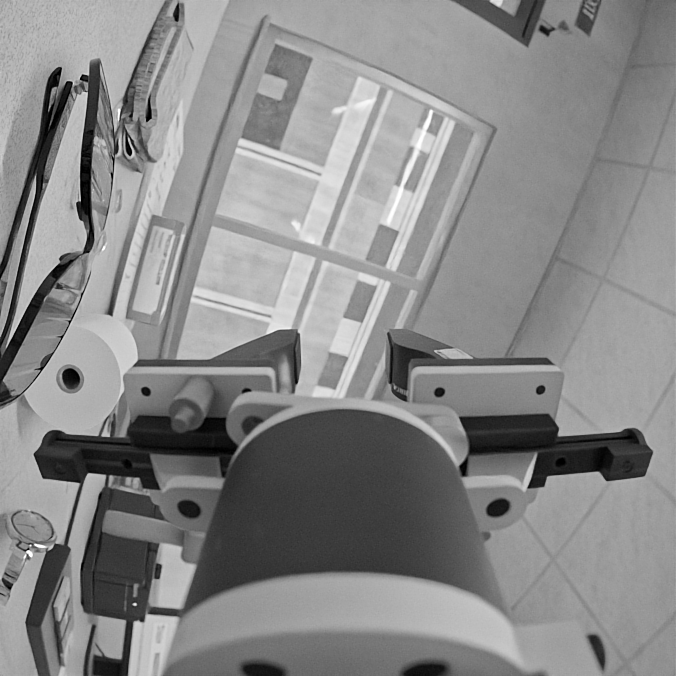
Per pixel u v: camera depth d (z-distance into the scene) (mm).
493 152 2011
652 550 1398
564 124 2017
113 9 180
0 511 212
